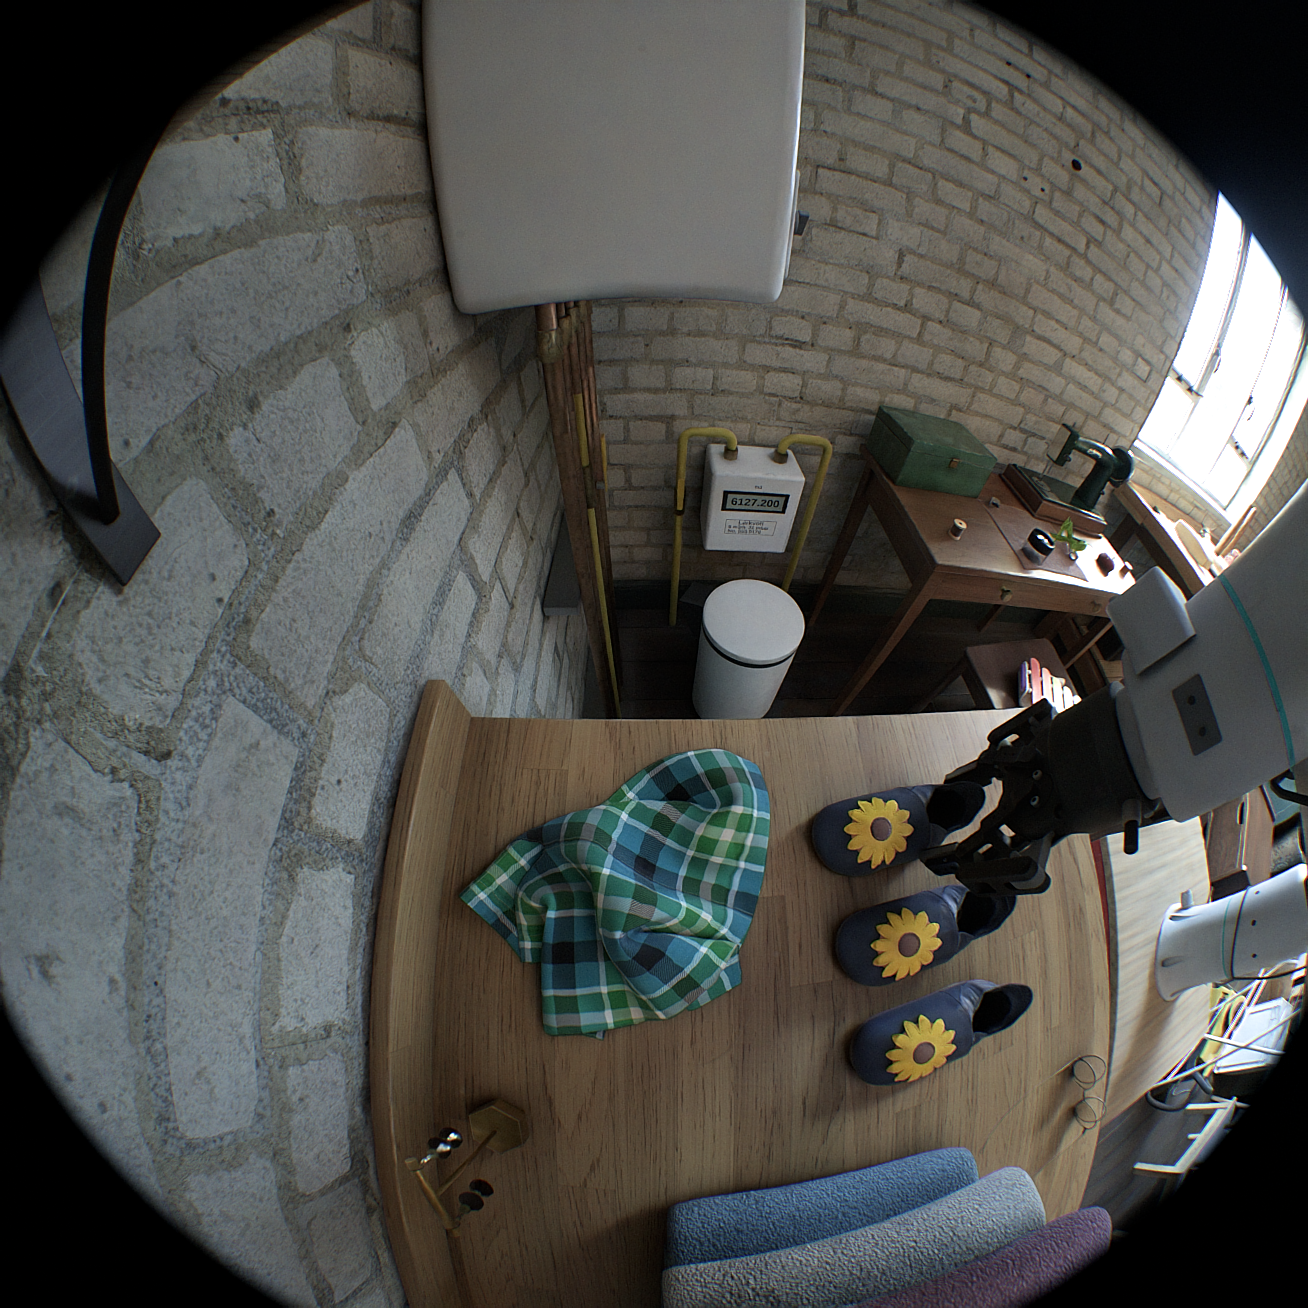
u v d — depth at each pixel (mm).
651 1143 169
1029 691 815
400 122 92
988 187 329
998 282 531
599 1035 214
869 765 321
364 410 197
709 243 226
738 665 1001
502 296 257
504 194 180
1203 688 74
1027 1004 164
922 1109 162
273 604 148
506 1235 107
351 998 164
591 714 1059
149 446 65
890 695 1398
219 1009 76
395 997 178
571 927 238
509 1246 100
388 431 226
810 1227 98
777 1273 56
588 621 721
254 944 111
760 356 828
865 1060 182
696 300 722
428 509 299
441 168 148
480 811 300
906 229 499
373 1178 96
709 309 737
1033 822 169
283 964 123
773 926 257
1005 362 704
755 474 956
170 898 75
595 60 83
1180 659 88
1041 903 240
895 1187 109
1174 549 680
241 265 67
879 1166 133
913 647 1516
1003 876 165
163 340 51
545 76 92
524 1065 199
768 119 127
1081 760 141
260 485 128
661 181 181
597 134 144
